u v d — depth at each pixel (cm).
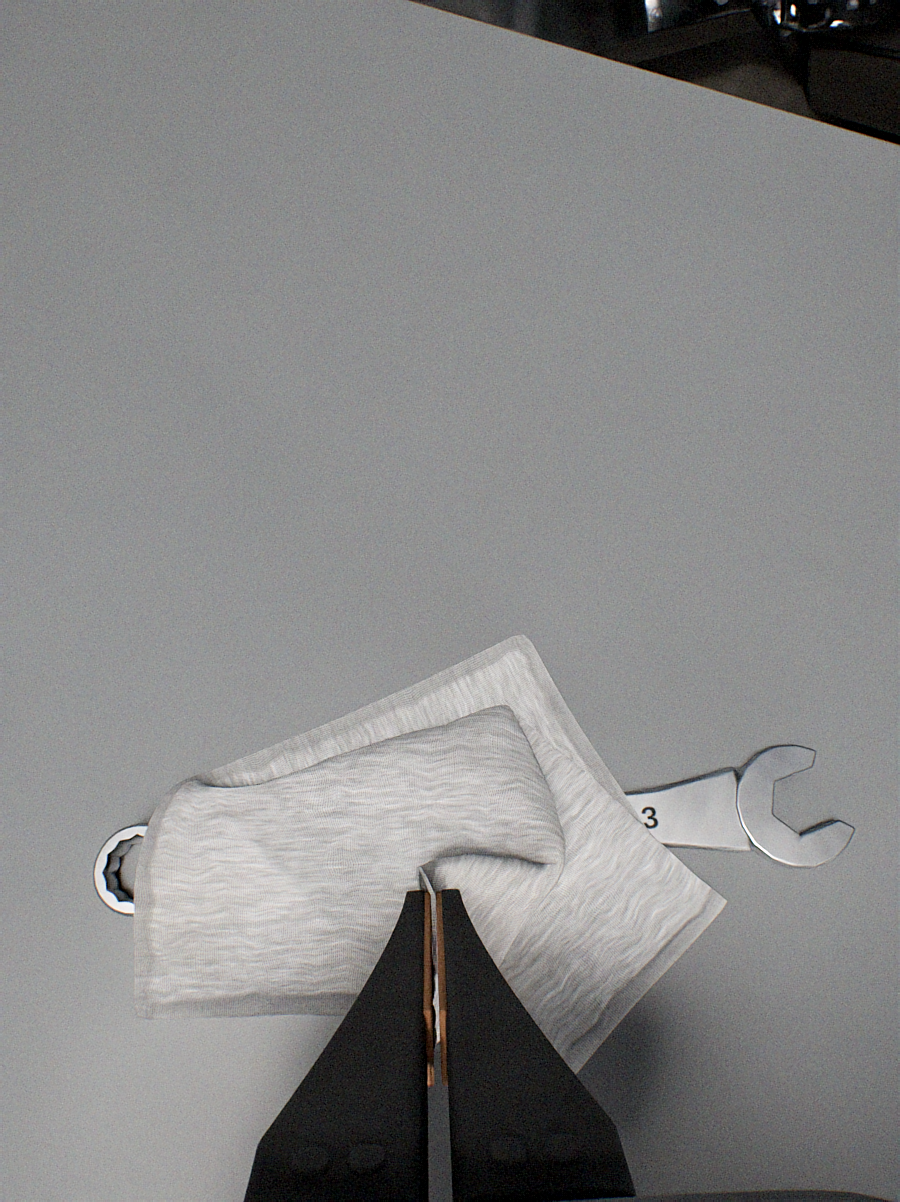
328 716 23.7
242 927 21.6
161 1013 21.3
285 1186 10.3
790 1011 21.2
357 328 27.5
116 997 21.6
